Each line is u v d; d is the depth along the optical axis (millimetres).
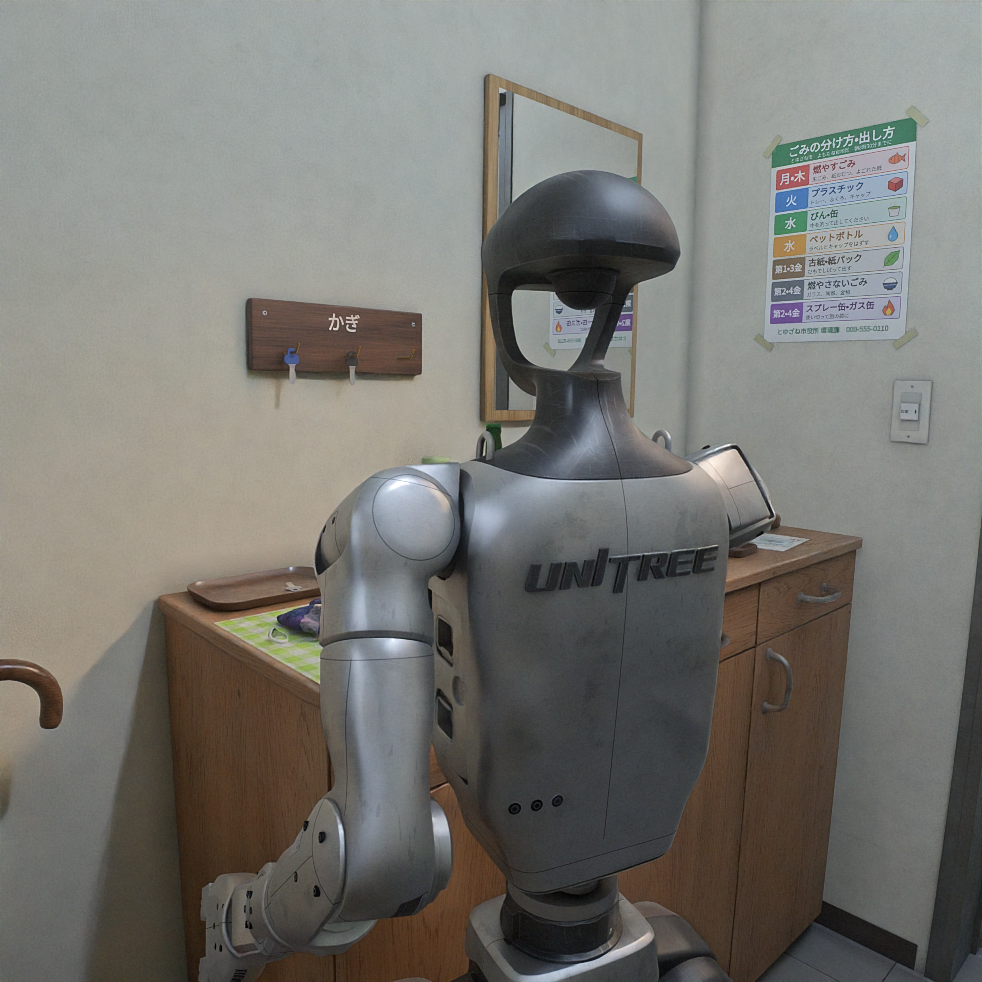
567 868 509
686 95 1702
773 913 1420
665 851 548
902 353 1458
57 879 955
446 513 461
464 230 1306
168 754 1044
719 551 524
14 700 904
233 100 1010
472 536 462
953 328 1387
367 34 1137
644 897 1092
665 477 504
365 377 1202
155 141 948
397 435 1256
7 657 894
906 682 1497
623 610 487
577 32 1443
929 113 1382
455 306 1310
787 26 1564
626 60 1549
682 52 1677
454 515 466
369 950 748
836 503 1577
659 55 1622
